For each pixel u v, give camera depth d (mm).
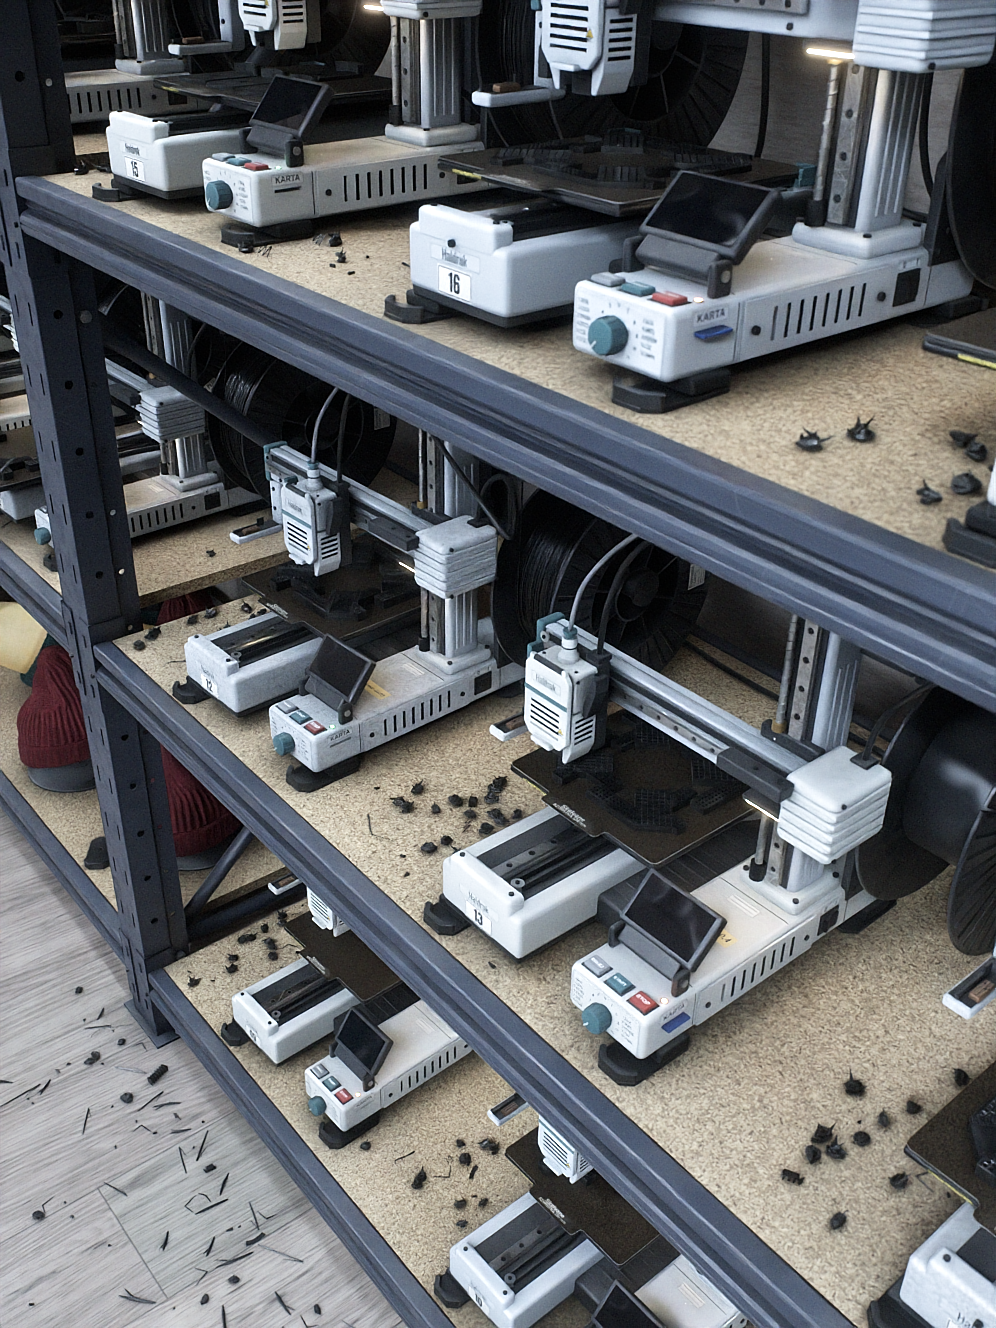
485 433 804
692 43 1166
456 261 849
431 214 853
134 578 1553
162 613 2341
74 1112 1769
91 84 1463
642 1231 1378
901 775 1046
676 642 1456
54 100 1275
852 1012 1062
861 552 604
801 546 633
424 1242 1465
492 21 1105
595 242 851
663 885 1029
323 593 1468
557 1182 1428
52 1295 1543
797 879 1075
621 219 883
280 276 982
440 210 850
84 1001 1941
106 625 1542
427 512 1317
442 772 1336
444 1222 1487
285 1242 1606
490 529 1276
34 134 1270
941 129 1205
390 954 1158
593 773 1173
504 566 1346
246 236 1049
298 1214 1640
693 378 756
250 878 1987
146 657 1522
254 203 1049
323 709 1333
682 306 736
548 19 859
